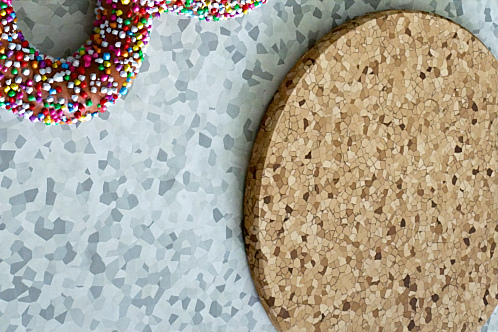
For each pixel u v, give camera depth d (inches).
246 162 9.77
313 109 9.93
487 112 11.32
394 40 10.54
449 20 11.01
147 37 8.79
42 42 8.59
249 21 9.79
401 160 10.59
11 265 8.43
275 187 9.67
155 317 9.20
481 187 11.27
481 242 11.27
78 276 8.77
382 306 10.44
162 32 9.25
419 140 10.74
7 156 8.41
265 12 9.90
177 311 9.33
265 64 9.90
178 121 9.34
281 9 10.01
